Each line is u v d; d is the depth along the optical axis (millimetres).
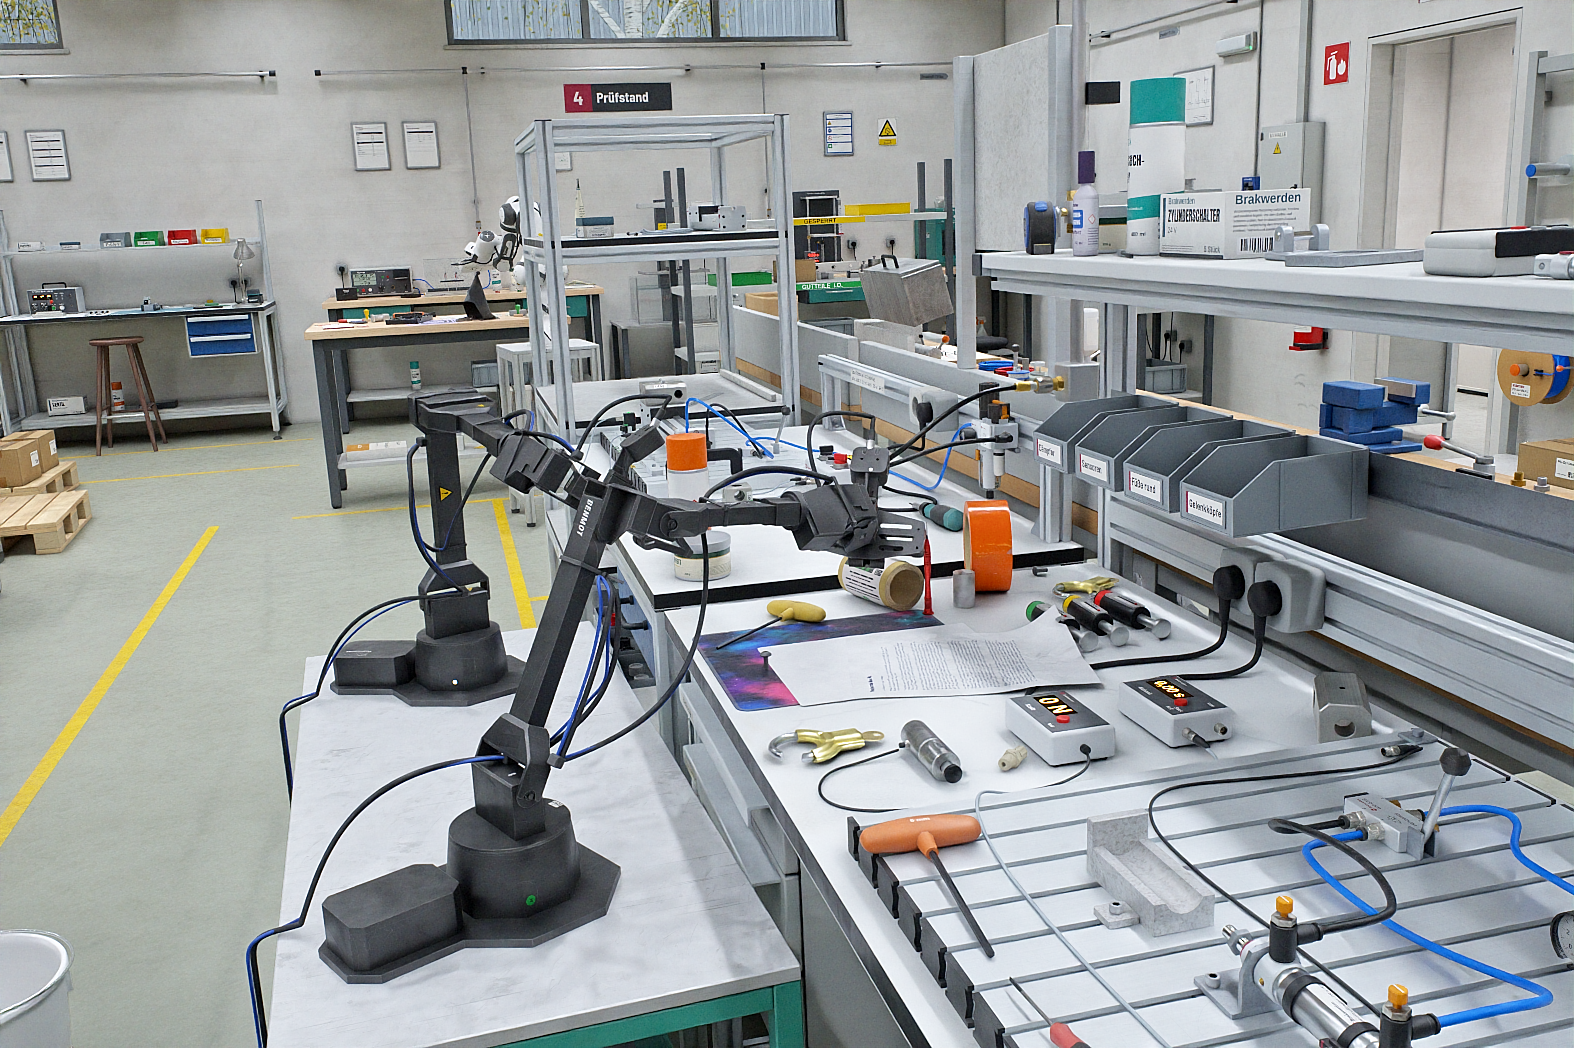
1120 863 997
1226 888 1003
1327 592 1489
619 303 10271
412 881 1314
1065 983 891
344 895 1292
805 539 1534
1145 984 886
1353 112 6758
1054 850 1073
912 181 10668
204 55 9201
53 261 9222
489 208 9885
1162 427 1611
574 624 1361
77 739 3820
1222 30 7777
